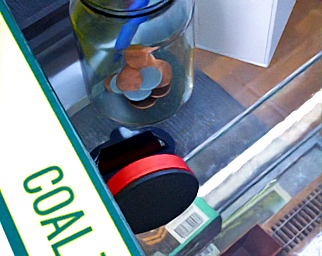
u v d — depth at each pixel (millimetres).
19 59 353
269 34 460
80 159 316
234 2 448
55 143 322
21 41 361
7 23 369
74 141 322
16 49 358
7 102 337
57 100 338
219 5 457
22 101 337
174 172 375
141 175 371
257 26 458
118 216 298
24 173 312
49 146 321
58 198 304
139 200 384
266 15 446
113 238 292
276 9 438
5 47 359
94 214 299
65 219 298
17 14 1844
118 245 290
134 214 394
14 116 332
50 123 329
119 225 295
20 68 350
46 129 327
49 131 326
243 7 449
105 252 288
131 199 379
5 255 289
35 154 318
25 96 339
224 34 479
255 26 459
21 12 1847
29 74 347
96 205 301
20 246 291
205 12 468
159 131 423
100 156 406
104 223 296
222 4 455
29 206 302
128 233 293
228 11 458
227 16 462
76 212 300
